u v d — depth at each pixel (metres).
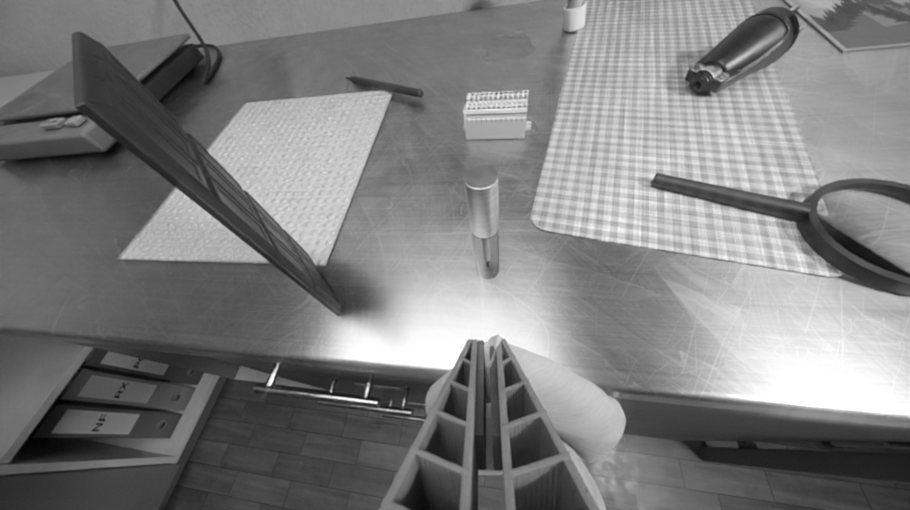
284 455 0.999
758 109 0.274
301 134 0.372
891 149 0.233
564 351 0.191
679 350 0.181
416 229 0.264
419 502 0.059
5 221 0.373
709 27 0.359
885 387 0.157
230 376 1.053
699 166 0.250
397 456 0.948
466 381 0.084
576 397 0.126
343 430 1.012
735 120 0.271
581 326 0.197
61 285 0.295
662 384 0.173
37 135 0.410
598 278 0.213
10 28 0.634
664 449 0.856
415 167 0.308
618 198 0.245
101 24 0.605
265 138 0.383
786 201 0.207
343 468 0.953
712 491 0.795
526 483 0.052
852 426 0.303
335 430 1.016
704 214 0.225
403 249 0.254
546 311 0.206
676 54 0.340
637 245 0.220
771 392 0.163
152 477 0.880
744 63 0.273
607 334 0.192
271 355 0.222
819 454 0.525
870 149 0.236
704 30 0.357
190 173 0.113
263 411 1.087
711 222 0.221
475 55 0.415
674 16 0.385
